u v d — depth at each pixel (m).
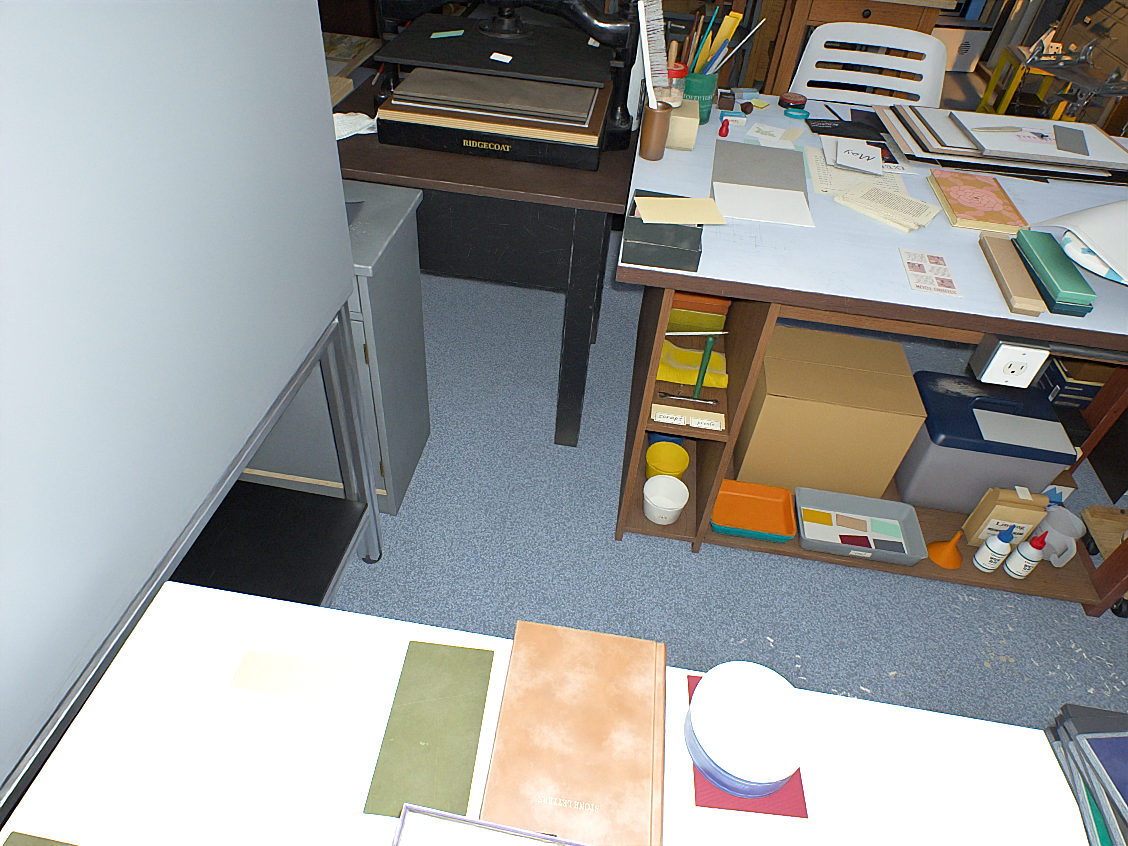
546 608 1.714
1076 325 1.264
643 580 1.793
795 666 1.646
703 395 1.682
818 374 1.806
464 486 1.982
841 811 0.636
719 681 0.667
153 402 0.780
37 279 0.602
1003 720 1.584
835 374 1.811
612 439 2.162
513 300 2.680
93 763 0.623
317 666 0.702
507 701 0.640
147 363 0.759
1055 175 1.762
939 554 1.810
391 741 0.653
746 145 1.775
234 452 0.979
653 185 1.573
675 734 0.677
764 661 1.650
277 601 0.752
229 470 1.006
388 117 1.688
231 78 0.823
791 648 1.680
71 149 0.615
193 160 0.780
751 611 1.747
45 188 0.595
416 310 1.783
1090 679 1.674
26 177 0.575
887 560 1.792
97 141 0.642
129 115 0.675
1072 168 1.741
